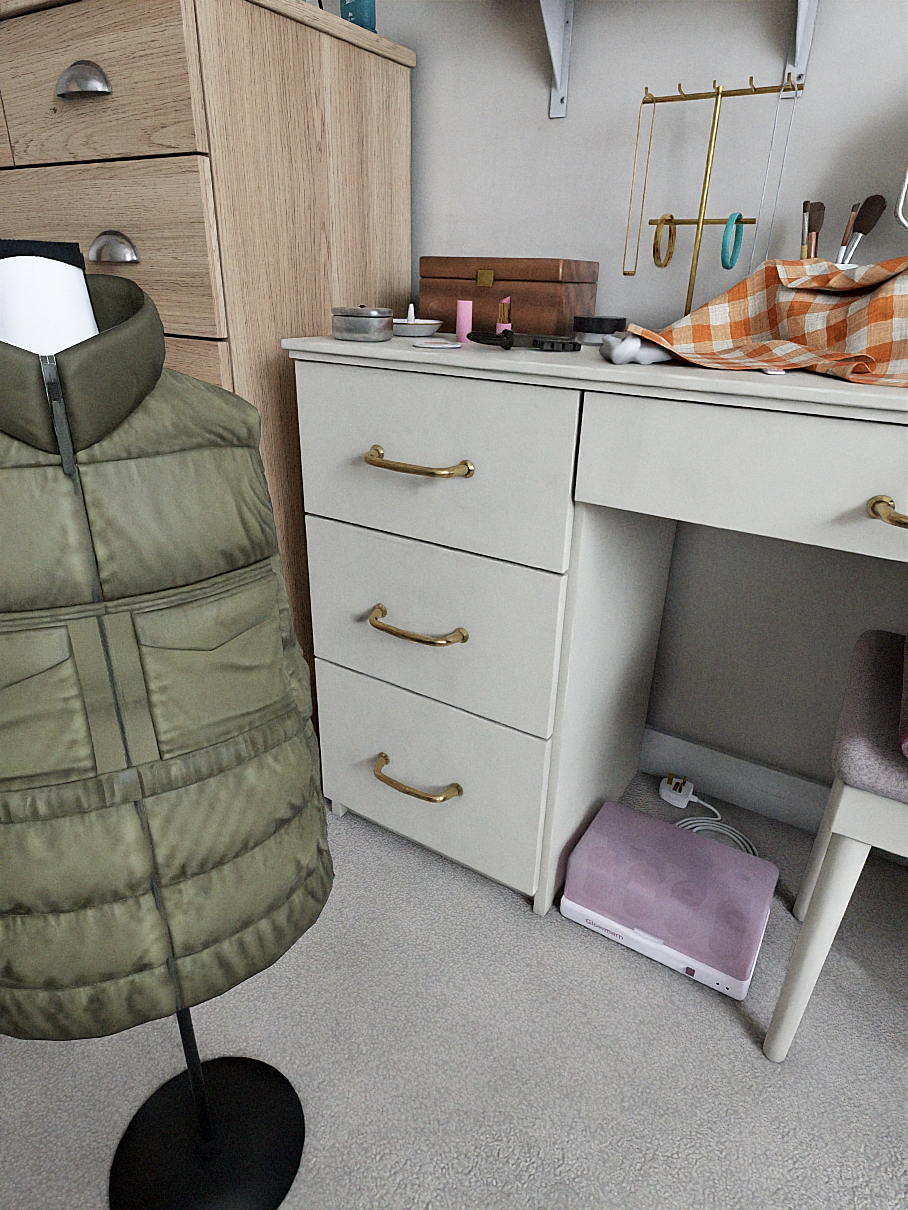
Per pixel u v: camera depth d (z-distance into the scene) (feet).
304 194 3.285
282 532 3.691
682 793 4.119
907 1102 2.666
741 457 2.155
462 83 3.625
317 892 1.887
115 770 1.429
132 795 1.442
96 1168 2.400
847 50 2.811
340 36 3.215
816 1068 2.772
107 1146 2.460
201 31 2.687
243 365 3.224
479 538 2.759
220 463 1.392
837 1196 2.384
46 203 3.361
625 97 3.266
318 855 1.874
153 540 1.327
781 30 2.895
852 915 3.452
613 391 2.271
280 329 3.356
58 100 3.092
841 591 3.504
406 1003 2.973
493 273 3.193
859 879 3.663
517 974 3.110
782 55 2.921
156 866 1.514
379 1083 2.676
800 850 3.840
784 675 3.796
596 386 2.294
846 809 2.275
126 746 1.427
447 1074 2.713
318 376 2.902
